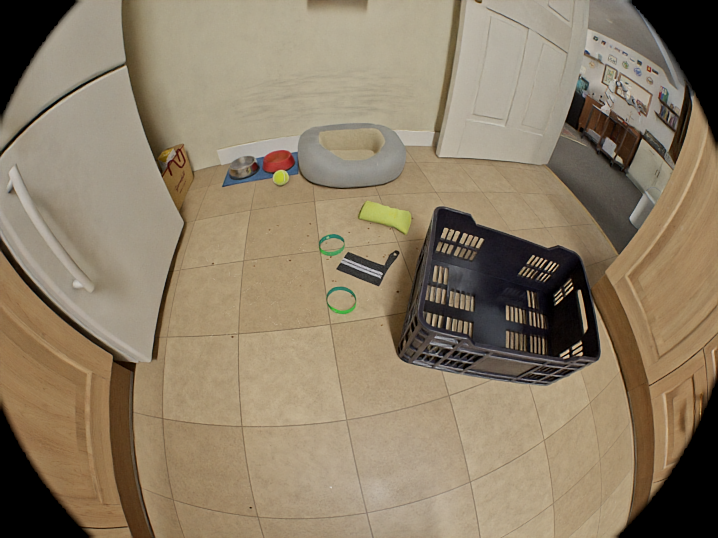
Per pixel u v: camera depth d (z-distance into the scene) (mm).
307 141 945
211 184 1037
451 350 453
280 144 1143
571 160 1581
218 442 429
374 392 540
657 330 307
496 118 1035
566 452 363
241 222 873
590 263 803
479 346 416
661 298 304
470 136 1114
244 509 323
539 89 869
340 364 581
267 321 643
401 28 749
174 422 435
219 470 381
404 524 321
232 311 654
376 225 872
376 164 938
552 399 483
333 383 551
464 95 920
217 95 858
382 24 730
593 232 946
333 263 768
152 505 241
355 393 537
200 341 590
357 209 922
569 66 696
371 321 655
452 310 659
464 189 1041
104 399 292
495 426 465
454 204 967
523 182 1150
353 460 435
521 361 419
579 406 446
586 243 884
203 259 764
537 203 1037
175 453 380
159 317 618
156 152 962
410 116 1144
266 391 528
